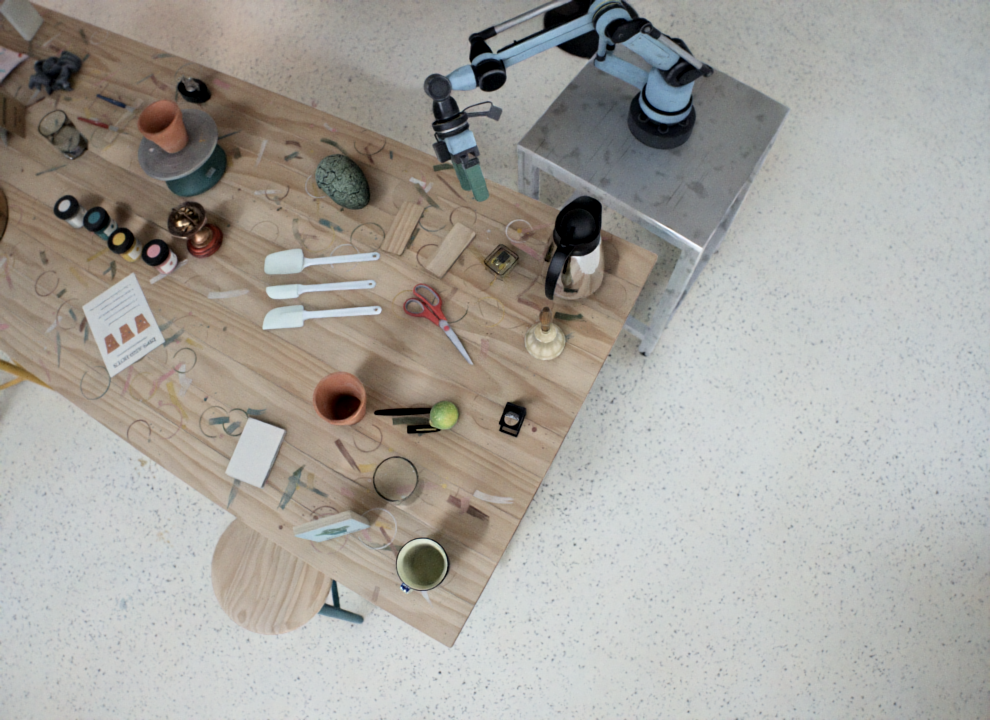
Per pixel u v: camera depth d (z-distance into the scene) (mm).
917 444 2006
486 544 1239
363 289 1420
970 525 1911
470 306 1397
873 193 2315
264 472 1287
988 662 1772
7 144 1622
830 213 2292
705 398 2091
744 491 1990
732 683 1808
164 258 1403
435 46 2611
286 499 1280
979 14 2614
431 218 1470
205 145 1434
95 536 2019
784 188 2331
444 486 1278
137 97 1642
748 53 2549
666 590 1906
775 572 1905
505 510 1258
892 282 2195
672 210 1475
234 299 1427
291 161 1540
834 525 1940
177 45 2704
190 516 2032
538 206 1469
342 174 1417
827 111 2443
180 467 1309
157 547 2002
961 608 1831
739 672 1817
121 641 1907
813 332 2147
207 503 2044
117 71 1680
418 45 2618
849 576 1887
